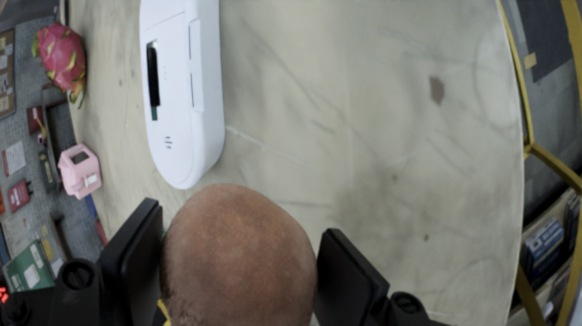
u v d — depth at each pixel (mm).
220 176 178
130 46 186
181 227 72
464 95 104
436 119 114
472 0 87
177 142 139
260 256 73
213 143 149
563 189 550
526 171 703
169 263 64
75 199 1537
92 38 217
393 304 53
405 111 120
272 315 65
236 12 141
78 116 285
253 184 169
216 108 151
